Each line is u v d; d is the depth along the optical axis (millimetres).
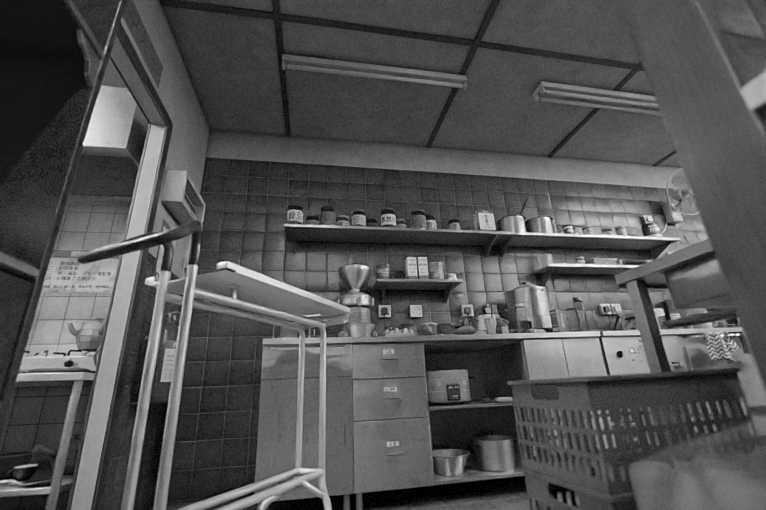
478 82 2621
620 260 3060
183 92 2359
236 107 2740
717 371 717
